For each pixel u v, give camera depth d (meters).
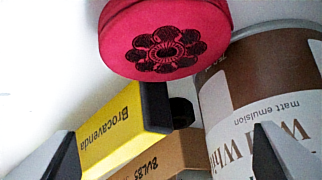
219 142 0.234
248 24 0.240
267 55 0.229
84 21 0.218
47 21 0.214
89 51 0.244
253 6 0.225
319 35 0.242
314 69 0.223
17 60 0.243
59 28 0.221
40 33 0.222
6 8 0.201
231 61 0.239
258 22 0.240
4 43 0.226
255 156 0.113
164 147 0.386
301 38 0.234
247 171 0.210
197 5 0.189
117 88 0.292
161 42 0.207
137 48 0.211
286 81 0.218
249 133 0.215
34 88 0.276
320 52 0.232
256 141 0.110
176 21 0.195
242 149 0.216
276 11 0.232
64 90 0.284
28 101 0.292
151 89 0.268
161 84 0.277
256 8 0.227
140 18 0.190
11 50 0.233
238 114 0.224
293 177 0.083
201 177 0.377
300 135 0.202
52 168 0.097
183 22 0.196
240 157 0.216
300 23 0.239
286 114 0.209
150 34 0.200
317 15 0.241
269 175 0.097
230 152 0.223
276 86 0.218
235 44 0.242
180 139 0.364
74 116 0.326
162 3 0.185
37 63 0.249
